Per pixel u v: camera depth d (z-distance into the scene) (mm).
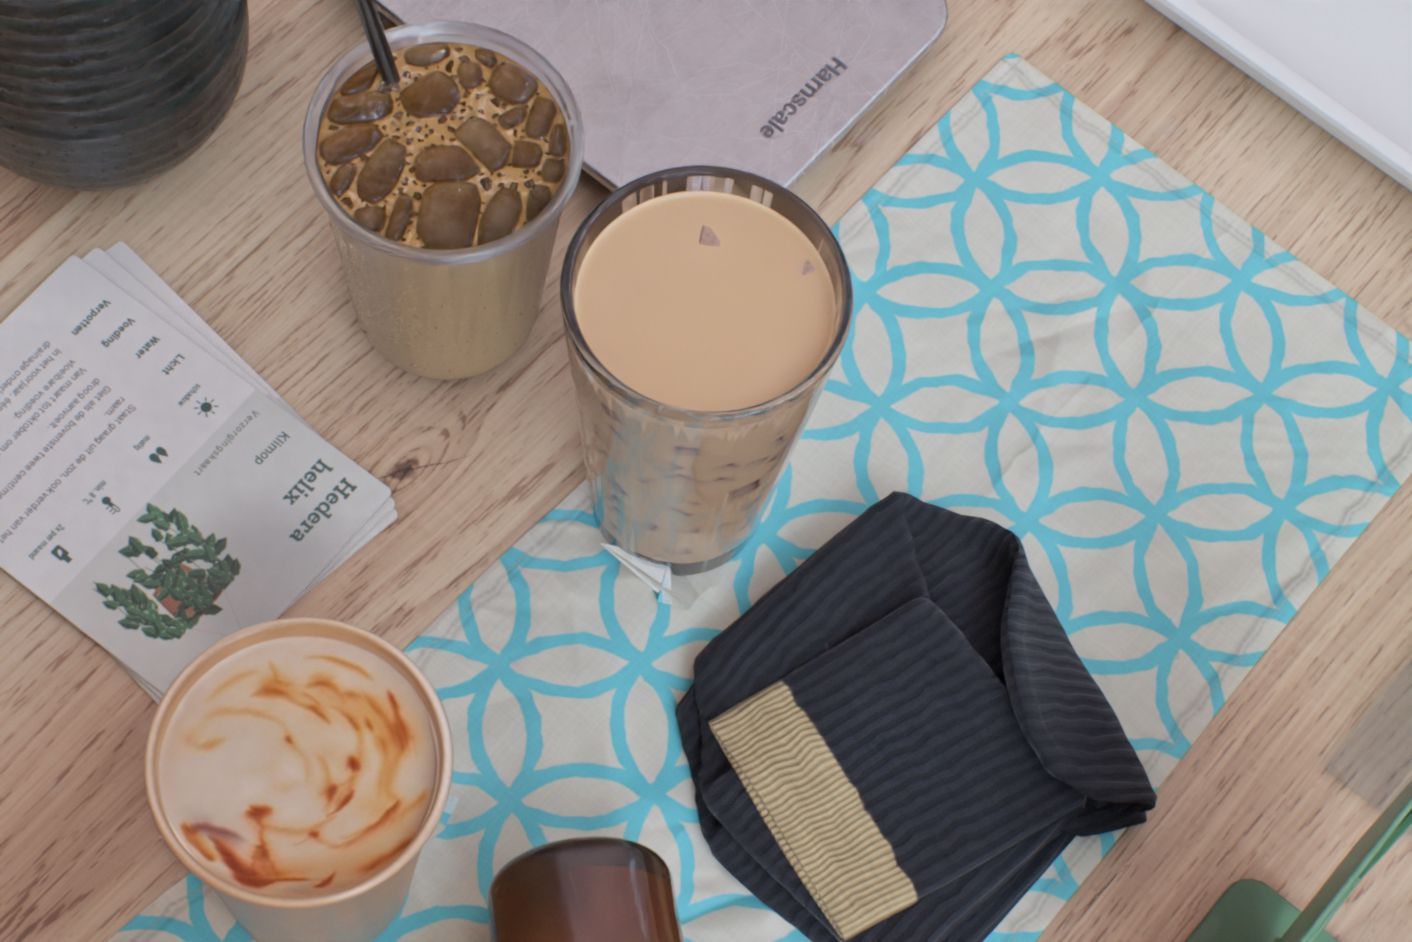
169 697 837
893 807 927
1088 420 1018
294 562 972
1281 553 1001
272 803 833
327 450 991
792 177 1029
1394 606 996
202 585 966
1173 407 1023
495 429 1002
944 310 1034
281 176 1040
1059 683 938
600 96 1038
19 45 915
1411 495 1015
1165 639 984
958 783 928
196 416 993
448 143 919
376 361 1010
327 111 921
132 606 961
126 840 929
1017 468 1008
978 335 1030
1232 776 965
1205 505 1007
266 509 980
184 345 1004
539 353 1016
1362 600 996
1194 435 1019
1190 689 977
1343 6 1099
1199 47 1091
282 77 1058
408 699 850
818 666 944
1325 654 986
